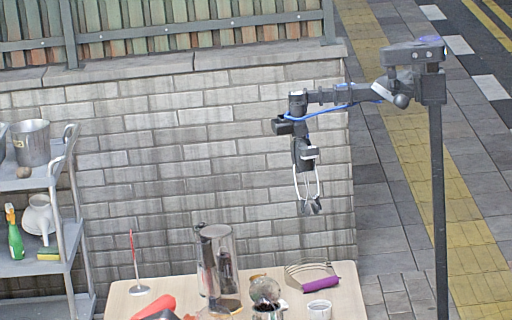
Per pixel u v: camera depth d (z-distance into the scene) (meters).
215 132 4.759
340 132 4.765
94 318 4.998
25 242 4.577
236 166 4.808
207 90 4.703
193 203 4.861
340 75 4.687
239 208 4.870
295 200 4.864
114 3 4.687
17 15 4.699
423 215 5.735
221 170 4.814
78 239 4.562
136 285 3.491
